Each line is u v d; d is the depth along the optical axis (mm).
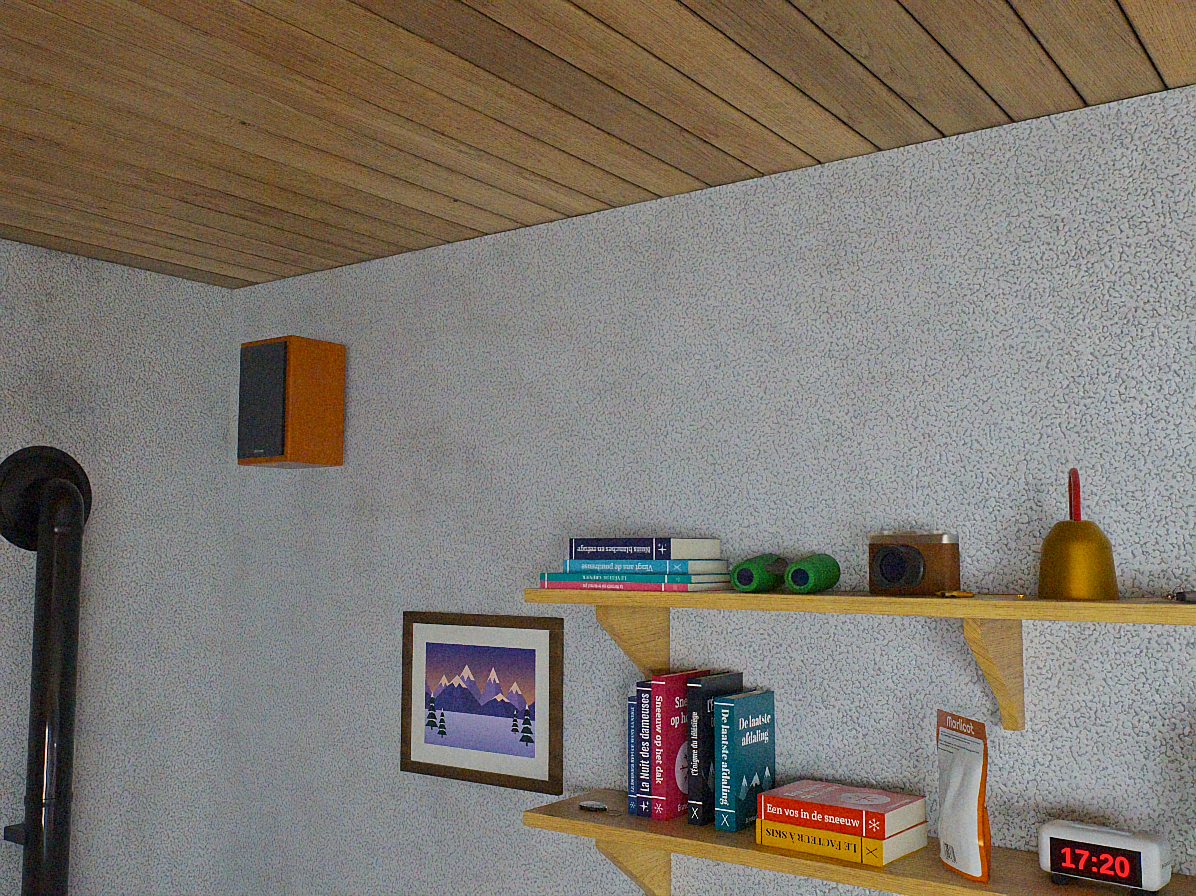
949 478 1635
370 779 2273
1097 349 1531
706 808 1679
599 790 1919
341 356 2345
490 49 1386
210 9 1286
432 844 2164
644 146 1715
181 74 1461
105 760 2343
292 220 2101
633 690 1924
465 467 2186
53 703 2149
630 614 1798
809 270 1790
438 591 2203
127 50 1392
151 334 2478
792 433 1786
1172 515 1463
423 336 2278
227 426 2623
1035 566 1557
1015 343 1595
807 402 1775
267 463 2266
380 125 1634
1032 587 1557
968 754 1423
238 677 2538
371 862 2255
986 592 1593
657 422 1936
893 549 1520
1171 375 1476
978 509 1608
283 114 1593
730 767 1644
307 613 2420
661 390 1936
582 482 2019
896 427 1687
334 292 2445
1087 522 1404
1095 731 1497
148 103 1556
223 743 2552
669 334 1935
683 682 1759
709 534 1860
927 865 1461
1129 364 1506
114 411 2398
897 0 1271
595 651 1976
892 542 1570
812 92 1514
